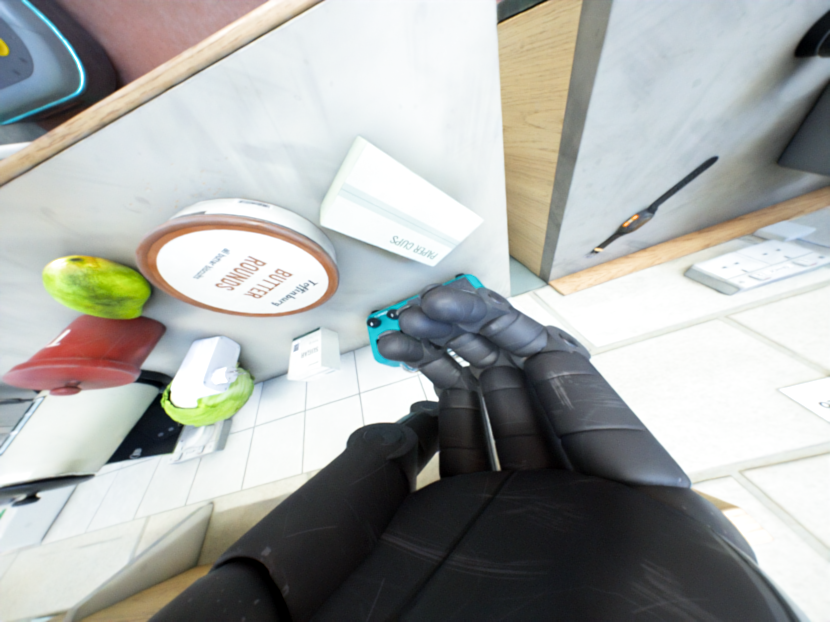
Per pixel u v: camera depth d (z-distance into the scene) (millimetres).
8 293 272
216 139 198
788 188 459
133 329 329
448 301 62
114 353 298
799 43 239
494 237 383
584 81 235
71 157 187
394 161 191
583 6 202
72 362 266
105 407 411
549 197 383
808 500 262
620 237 469
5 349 344
